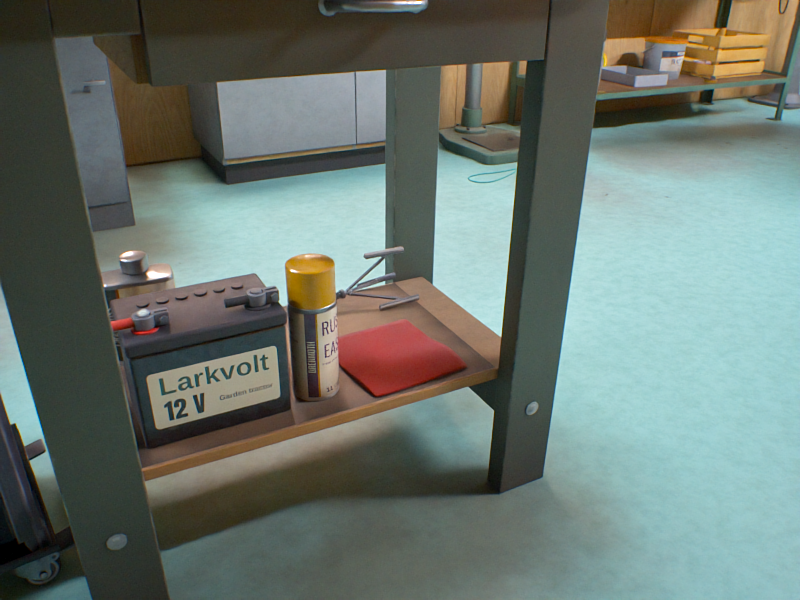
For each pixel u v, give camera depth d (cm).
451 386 101.9
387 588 95.5
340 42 68.7
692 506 110.0
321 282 88.7
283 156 257.5
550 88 82.8
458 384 102.4
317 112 254.2
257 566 98.6
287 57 66.9
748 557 100.6
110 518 79.9
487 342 111.9
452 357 105.3
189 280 183.3
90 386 71.9
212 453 87.3
